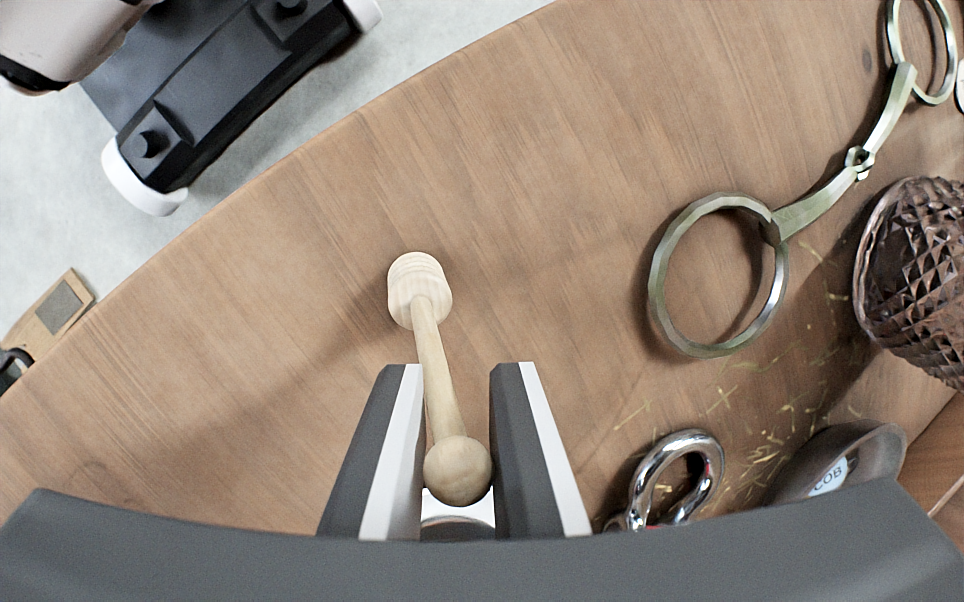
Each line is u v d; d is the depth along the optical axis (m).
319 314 0.174
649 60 0.165
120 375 0.167
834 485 0.256
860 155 0.184
